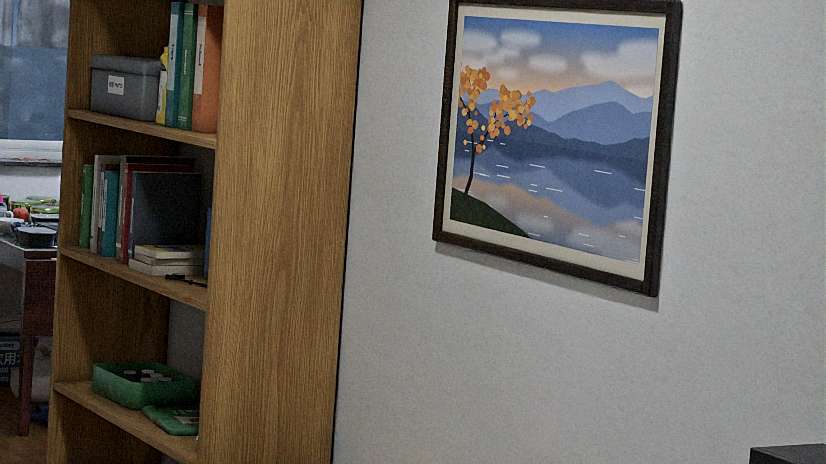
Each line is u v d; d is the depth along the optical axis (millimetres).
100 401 4543
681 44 3135
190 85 4179
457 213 3709
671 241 3154
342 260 4083
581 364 3368
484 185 3627
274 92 3955
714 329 3058
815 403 2856
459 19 3709
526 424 3514
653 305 3193
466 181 3681
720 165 3048
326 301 4076
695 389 3097
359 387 4055
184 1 4780
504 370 3578
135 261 4375
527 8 3508
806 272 2875
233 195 3939
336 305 4090
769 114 2949
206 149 4680
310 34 3979
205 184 4684
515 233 3535
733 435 3016
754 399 2974
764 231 2957
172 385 4509
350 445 4087
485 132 3625
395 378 3925
